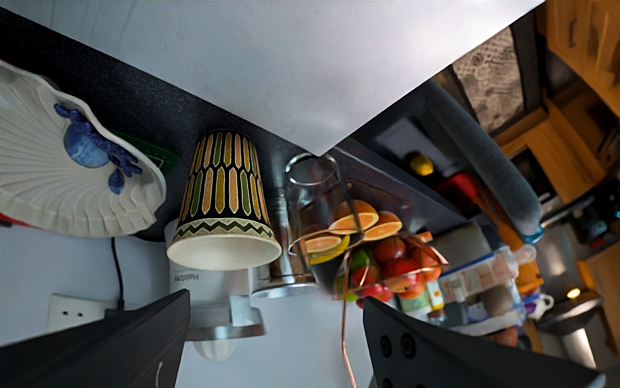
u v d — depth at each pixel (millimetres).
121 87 143
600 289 1158
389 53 131
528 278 892
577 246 1569
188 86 122
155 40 93
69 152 140
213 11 91
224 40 105
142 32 87
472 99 1502
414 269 448
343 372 499
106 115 158
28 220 194
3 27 70
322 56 126
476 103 1544
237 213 160
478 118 1696
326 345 515
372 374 552
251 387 347
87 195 214
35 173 160
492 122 1771
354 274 491
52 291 208
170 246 143
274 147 245
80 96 134
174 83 117
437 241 726
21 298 170
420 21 114
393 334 66
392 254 505
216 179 172
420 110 598
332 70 135
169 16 86
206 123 198
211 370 321
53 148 147
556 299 1575
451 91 1416
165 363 54
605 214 1318
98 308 244
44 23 61
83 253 268
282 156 260
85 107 115
